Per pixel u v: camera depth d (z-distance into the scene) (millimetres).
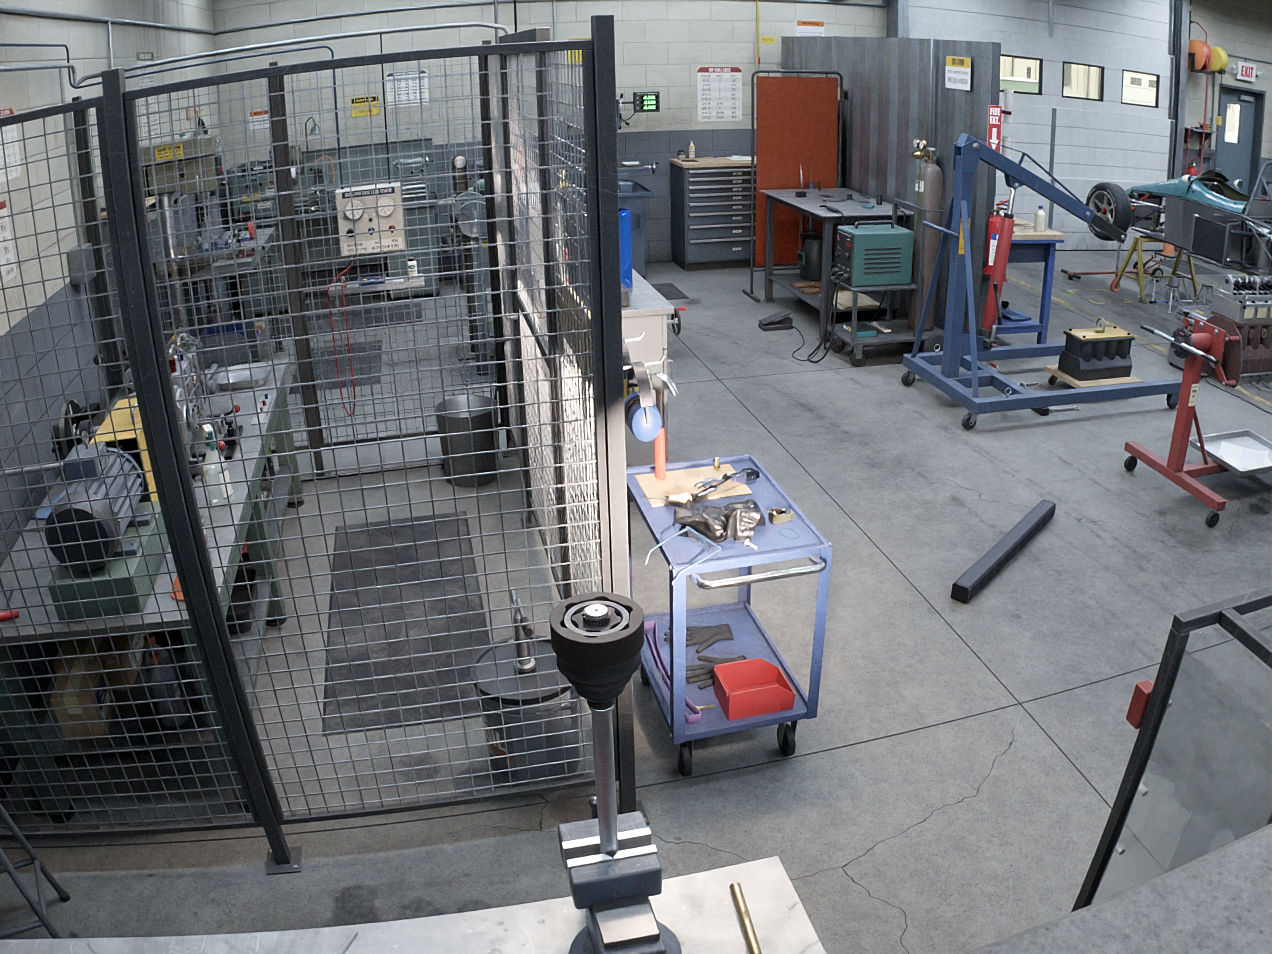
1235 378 3978
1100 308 7539
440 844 2543
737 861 2476
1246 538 3934
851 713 3035
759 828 2588
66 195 3751
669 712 2765
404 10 7492
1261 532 3977
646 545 4082
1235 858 410
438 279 7932
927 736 2908
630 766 2548
